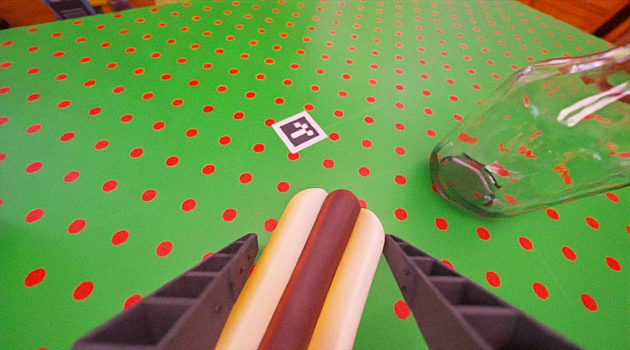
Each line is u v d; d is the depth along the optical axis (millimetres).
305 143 182
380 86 230
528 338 52
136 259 127
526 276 138
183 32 257
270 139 182
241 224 142
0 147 159
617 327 127
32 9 457
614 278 142
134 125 179
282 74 229
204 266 84
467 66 264
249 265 100
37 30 238
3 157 155
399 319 121
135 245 131
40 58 214
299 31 278
